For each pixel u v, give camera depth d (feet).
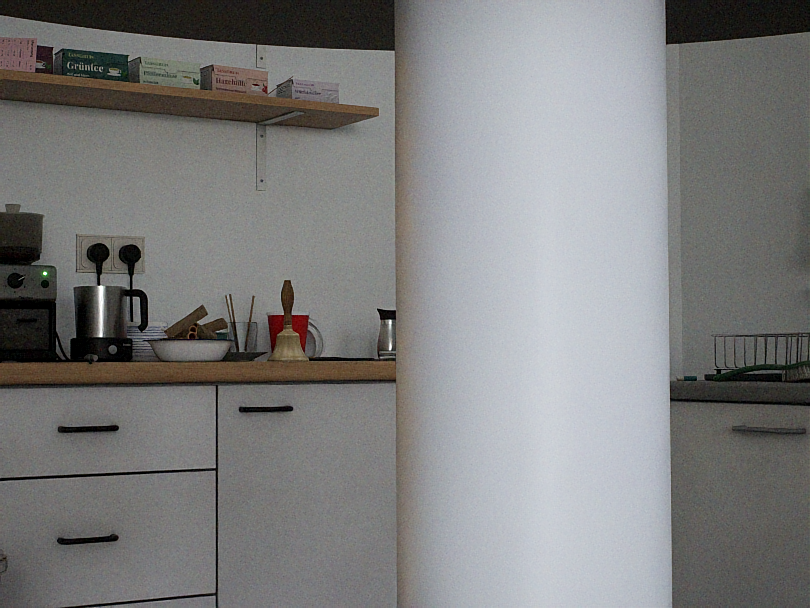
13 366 8.191
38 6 2.237
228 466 8.930
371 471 9.465
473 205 1.300
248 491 8.996
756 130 12.308
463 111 1.308
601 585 1.282
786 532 9.422
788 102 12.008
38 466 8.306
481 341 1.292
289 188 10.998
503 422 1.283
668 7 2.262
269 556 9.056
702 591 10.067
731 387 9.768
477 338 1.294
